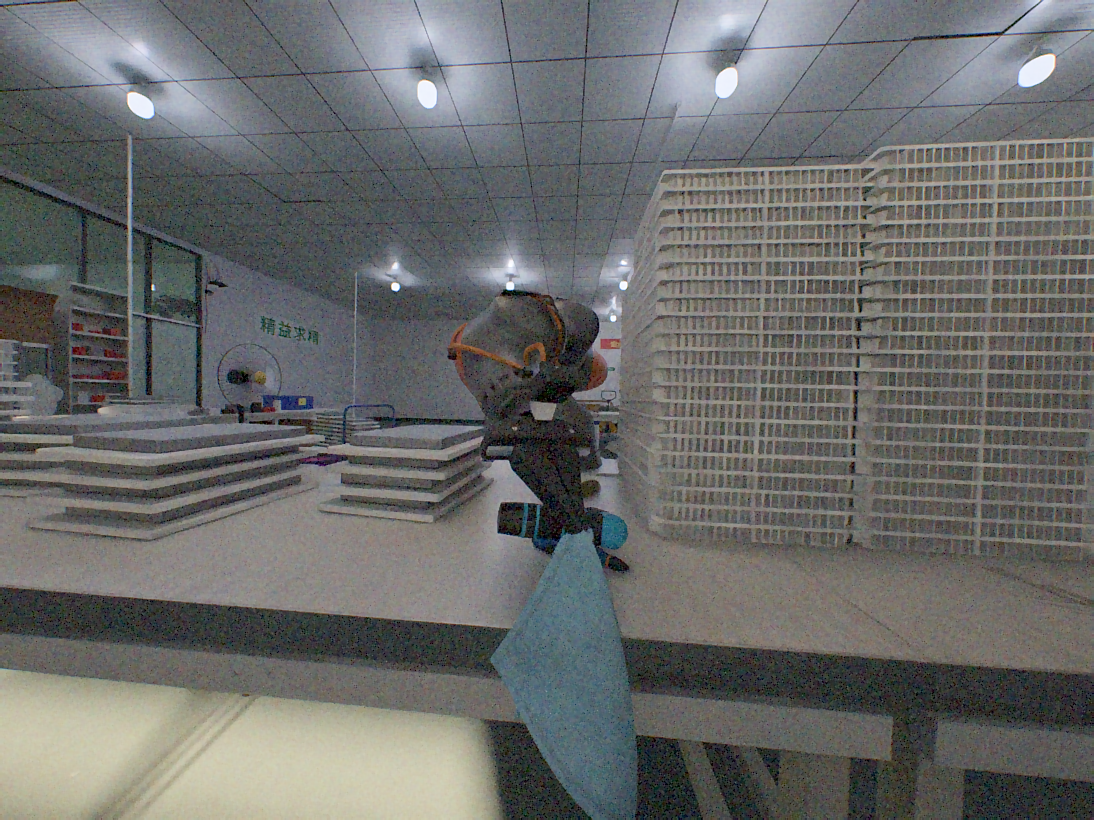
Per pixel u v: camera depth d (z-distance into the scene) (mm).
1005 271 566
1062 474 560
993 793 844
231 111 3229
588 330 817
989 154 573
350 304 10157
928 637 375
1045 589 482
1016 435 566
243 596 418
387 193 4486
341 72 2809
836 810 393
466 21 2402
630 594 444
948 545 579
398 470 698
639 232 796
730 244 597
